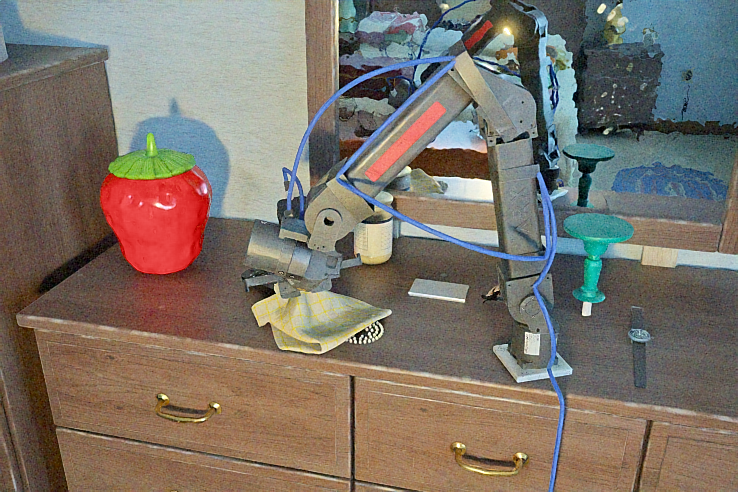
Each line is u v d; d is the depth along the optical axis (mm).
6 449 1280
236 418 1114
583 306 1132
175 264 1231
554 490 1024
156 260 1214
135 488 1234
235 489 1177
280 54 1353
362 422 1060
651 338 1067
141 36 1405
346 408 1057
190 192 1185
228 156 1465
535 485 1028
